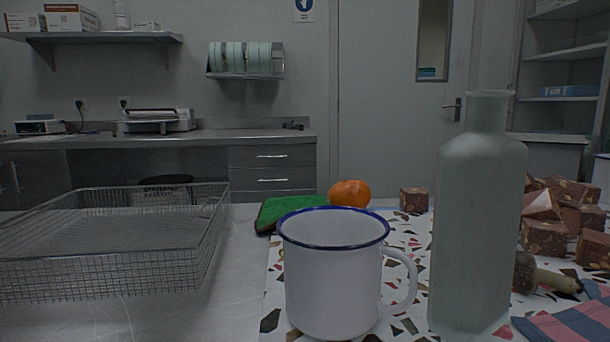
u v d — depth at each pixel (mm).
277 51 2246
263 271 344
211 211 539
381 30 2258
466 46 2313
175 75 2241
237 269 349
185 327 260
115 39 2037
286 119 2332
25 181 1741
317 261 222
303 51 2256
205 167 2342
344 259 220
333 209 297
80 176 1834
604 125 1674
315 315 232
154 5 2143
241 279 329
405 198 506
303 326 239
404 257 228
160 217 507
